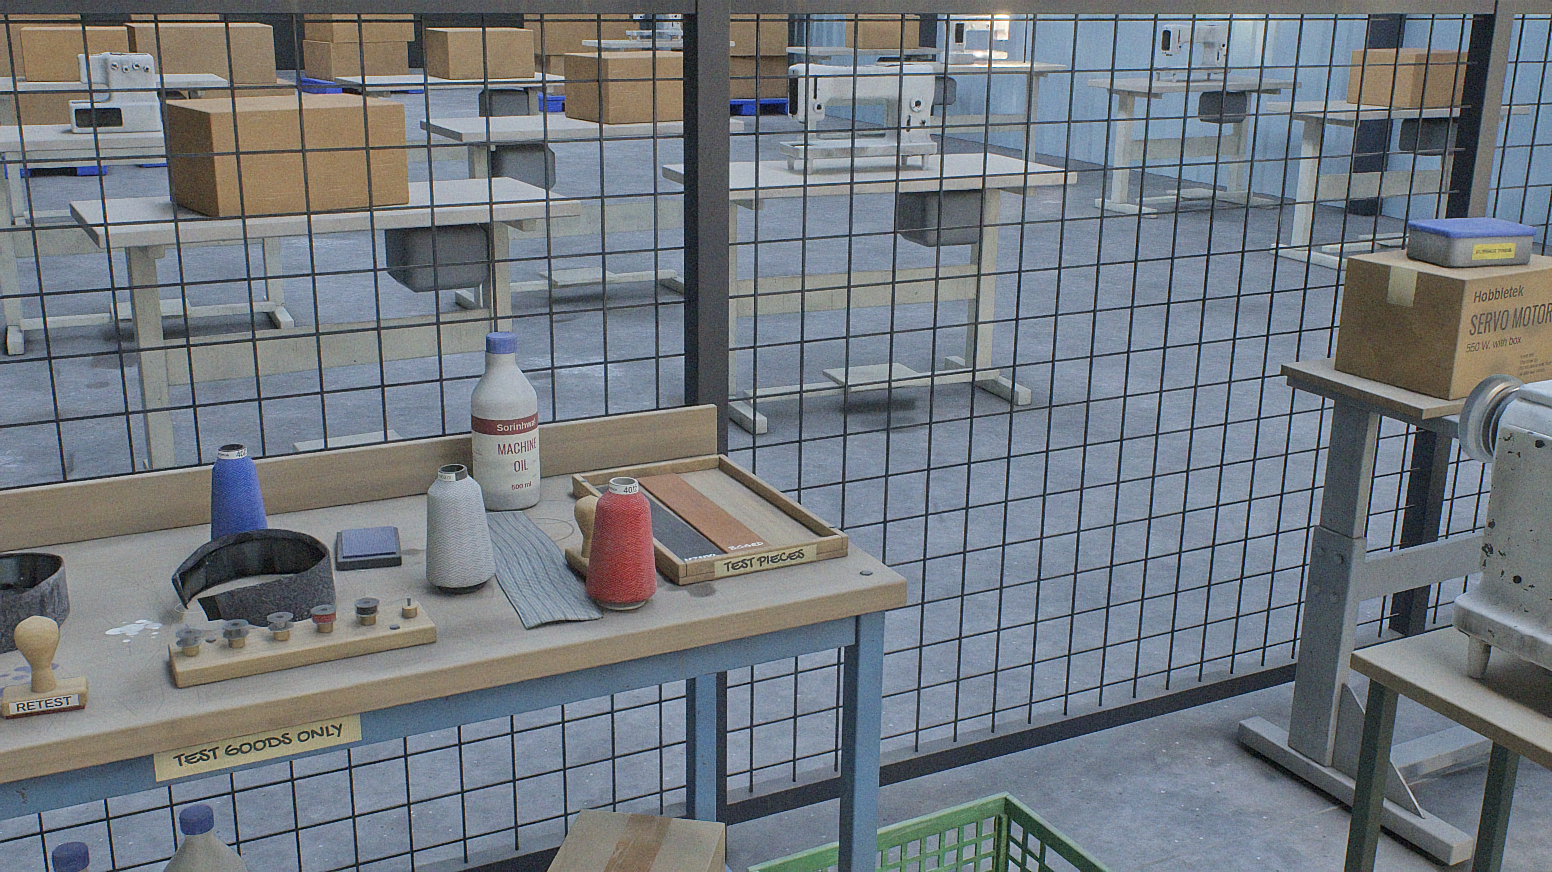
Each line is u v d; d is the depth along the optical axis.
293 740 1.254
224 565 1.439
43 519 1.519
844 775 1.548
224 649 1.266
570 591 1.430
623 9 2.003
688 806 1.950
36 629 1.167
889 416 2.384
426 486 1.691
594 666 1.343
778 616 1.417
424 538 1.562
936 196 4.955
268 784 2.083
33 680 1.183
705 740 1.910
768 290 4.894
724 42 2.074
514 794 2.257
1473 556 2.842
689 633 1.378
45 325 1.803
